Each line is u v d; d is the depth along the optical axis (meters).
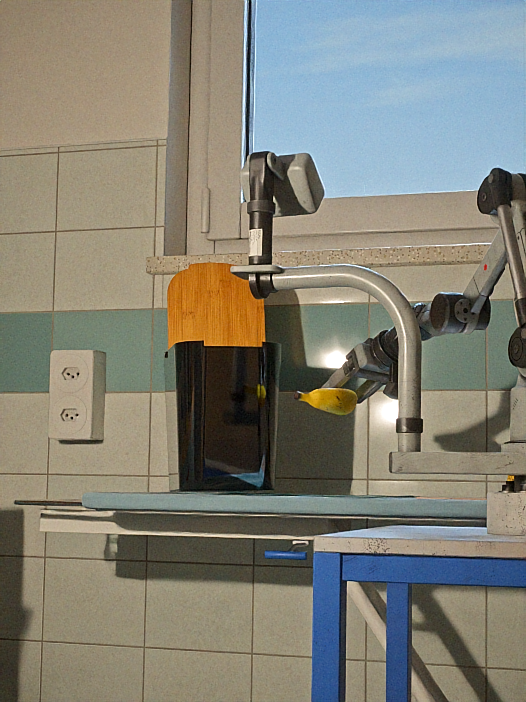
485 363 2.204
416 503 1.779
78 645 2.381
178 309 2.162
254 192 1.577
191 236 2.505
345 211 2.395
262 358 2.024
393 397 1.803
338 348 2.284
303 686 2.245
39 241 2.485
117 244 2.434
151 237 2.415
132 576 2.361
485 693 2.152
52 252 2.475
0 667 2.424
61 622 2.395
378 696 2.204
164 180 2.418
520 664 2.138
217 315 2.172
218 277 2.190
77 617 2.386
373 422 2.252
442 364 2.225
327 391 1.829
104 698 2.355
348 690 2.221
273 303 2.329
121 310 2.420
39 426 2.448
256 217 1.573
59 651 2.391
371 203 2.381
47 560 2.416
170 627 2.329
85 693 2.367
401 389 1.479
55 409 2.378
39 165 2.501
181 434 2.019
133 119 2.456
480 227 2.317
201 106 2.525
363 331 2.273
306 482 2.279
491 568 1.260
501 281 2.208
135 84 2.462
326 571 1.301
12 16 2.558
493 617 2.158
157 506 1.895
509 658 2.144
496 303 2.207
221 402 2.010
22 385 2.467
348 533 1.393
